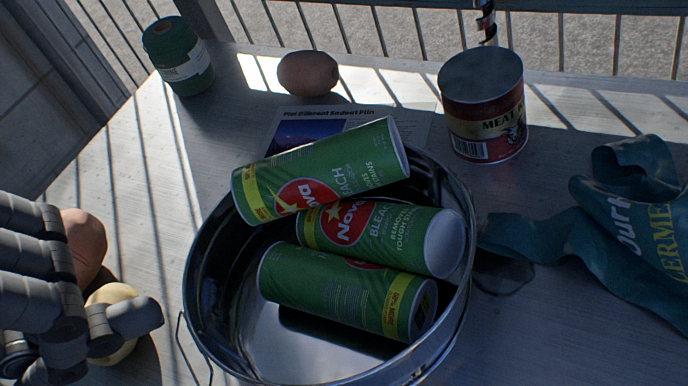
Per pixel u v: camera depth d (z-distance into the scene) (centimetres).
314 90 88.1
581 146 72.6
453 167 75.9
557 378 56.7
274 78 97.4
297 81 87.7
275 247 66.5
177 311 73.4
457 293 54.1
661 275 59.9
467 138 72.3
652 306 57.5
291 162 63.9
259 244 74.8
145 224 84.3
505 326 61.1
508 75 68.6
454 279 65.6
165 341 71.1
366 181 63.1
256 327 68.5
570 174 70.5
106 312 49.5
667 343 56.1
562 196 68.9
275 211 65.4
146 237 82.6
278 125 89.9
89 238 76.3
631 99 75.0
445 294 64.7
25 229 42.7
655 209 53.7
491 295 63.6
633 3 71.8
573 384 56.0
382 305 58.7
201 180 86.9
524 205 69.5
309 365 63.9
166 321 72.9
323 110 89.3
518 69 68.7
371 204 63.8
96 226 78.0
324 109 89.3
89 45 153.6
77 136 184.5
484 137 71.3
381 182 63.6
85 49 181.5
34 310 37.9
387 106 86.1
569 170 70.9
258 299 70.8
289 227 76.4
